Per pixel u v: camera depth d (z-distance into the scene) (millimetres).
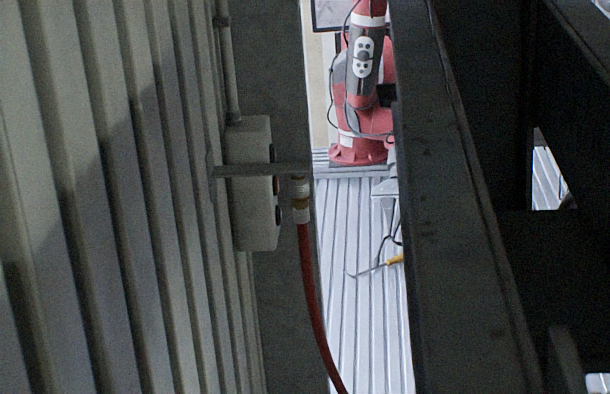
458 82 915
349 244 2509
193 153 1061
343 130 2896
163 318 912
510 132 934
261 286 1490
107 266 707
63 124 624
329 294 2301
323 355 1263
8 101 530
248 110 1370
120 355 730
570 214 704
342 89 2796
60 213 644
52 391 589
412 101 596
